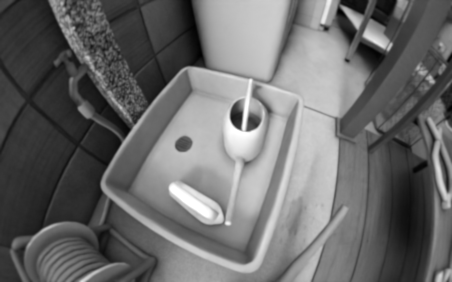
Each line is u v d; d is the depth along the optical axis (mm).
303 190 464
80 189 333
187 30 619
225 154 485
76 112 287
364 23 609
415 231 314
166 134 519
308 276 322
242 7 438
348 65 852
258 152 457
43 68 157
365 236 358
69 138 283
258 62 622
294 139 387
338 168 494
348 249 346
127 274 222
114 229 370
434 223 130
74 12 132
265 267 347
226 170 459
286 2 379
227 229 374
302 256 259
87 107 267
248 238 361
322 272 319
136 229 388
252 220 387
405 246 295
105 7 239
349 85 738
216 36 578
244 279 329
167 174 448
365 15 568
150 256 349
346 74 792
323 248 361
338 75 778
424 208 355
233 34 546
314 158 520
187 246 261
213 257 252
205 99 600
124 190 390
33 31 93
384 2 1236
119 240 344
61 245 151
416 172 444
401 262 264
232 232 370
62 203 262
